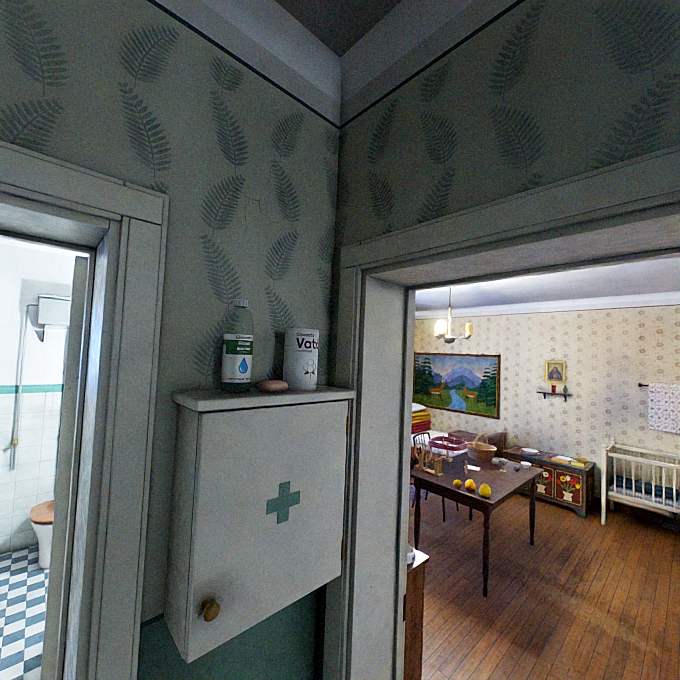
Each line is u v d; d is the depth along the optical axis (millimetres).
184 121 759
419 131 852
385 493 1013
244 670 854
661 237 584
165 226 718
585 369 4518
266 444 732
